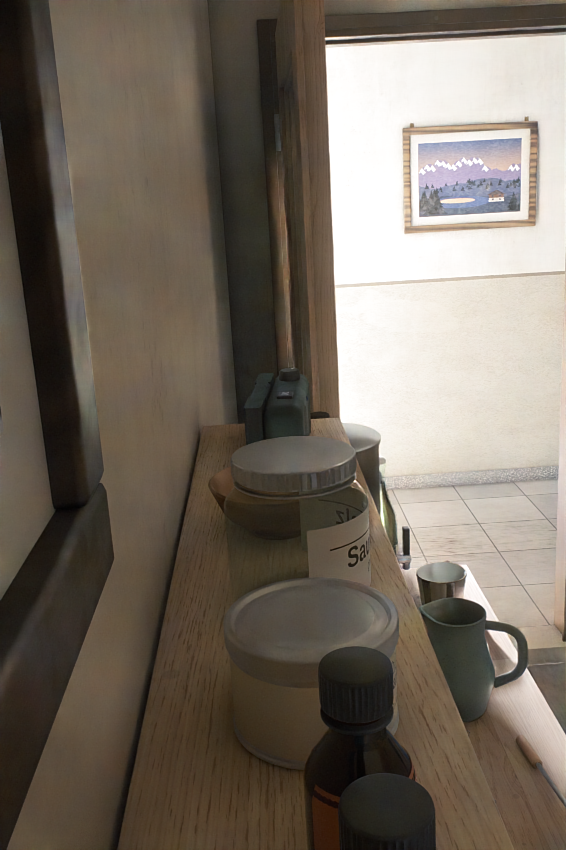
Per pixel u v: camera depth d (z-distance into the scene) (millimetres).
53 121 264
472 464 4562
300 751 426
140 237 633
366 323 4338
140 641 514
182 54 1216
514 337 4387
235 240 2542
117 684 433
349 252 4241
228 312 2452
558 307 4355
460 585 1456
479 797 403
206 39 2124
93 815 362
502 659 1321
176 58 1098
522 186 4177
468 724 1168
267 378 987
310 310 1634
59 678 229
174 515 739
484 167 4146
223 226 2497
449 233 4235
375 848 233
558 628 3055
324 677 311
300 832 388
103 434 439
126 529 490
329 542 545
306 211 1585
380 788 251
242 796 413
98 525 293
